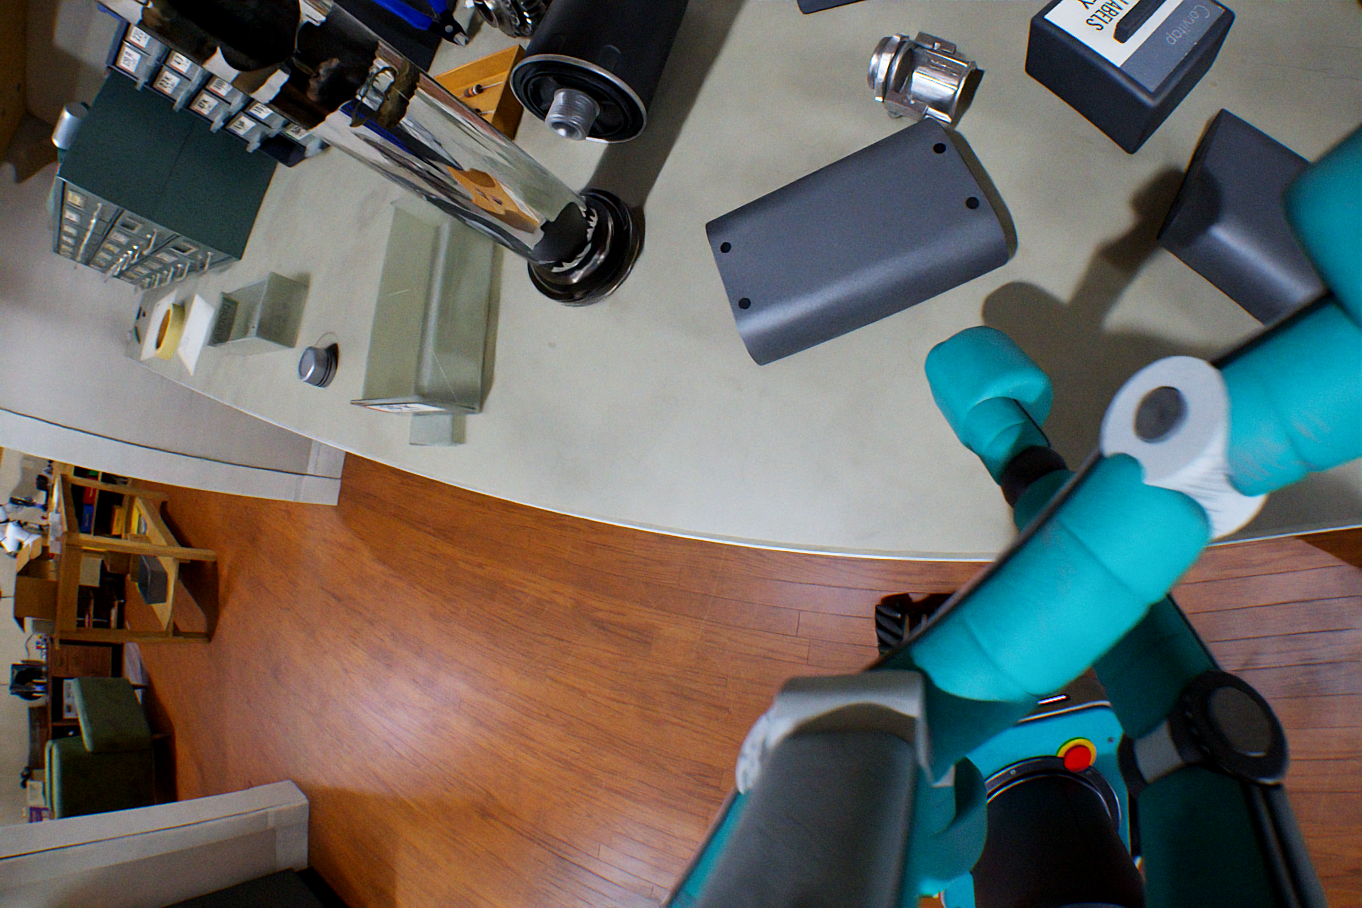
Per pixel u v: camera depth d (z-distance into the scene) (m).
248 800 1.078
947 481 0.151
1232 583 0.398
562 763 0.915
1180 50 0.114
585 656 1.019
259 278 0.558
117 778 1.474
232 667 1.747
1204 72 0.124
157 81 0.475
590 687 0.978
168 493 2.845
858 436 0.176
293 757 1.336
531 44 0.259
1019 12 0.191
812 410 0.190
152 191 0.523
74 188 0.449
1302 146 0.095
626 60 0.247
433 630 1.263
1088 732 0.282
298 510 1.829
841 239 0.170
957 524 0.143
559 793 0.878
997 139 0.182
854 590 0.804
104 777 1.416
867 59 0.232
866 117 0.222
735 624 0.892
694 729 0.825
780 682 0.792
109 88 0.470
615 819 0.789
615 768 0.855
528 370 0.275
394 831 1.006
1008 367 0.083
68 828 0.570
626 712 0.911
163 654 2.243
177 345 0.709
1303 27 0.097
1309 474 0.070
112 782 1.438
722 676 0.854
